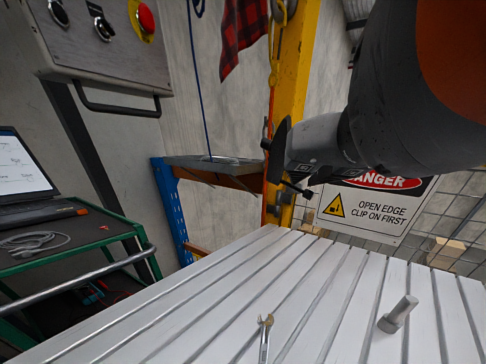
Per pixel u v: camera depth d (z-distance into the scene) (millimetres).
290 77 496
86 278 447
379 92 81
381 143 95
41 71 366
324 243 527
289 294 360
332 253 482
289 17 434
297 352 253
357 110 97
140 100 882
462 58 55
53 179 760
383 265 444
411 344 270
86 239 503
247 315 302
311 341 268
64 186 794
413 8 61
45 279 866
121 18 387
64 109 620
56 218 595
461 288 389
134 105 871
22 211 587
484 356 262
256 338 282
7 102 610
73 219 611
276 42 475
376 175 488
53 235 504
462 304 344
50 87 580
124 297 826
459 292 372
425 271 430
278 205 685
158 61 463
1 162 597
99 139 822
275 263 432
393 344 269
